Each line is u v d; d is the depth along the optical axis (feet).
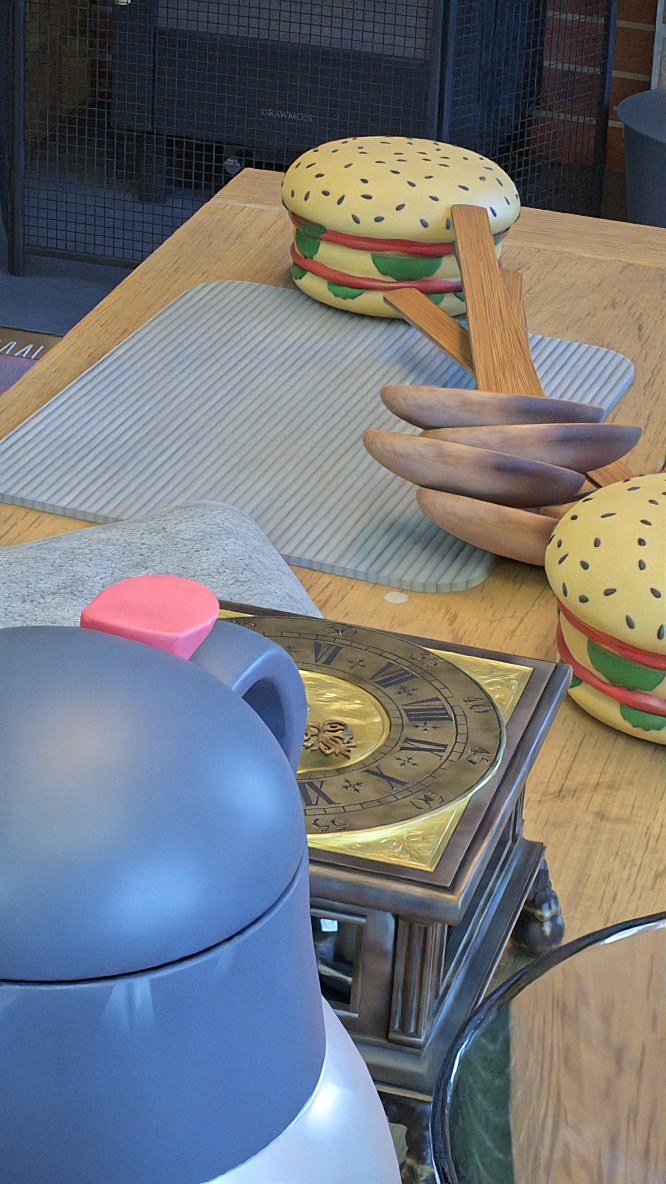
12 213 10.848
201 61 11.269
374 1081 2.227
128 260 10.770
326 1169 1.594
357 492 3.509
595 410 3.290
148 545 3.131
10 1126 1.475
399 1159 2.341
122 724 1.500
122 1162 1.498
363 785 2.253
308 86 10.223
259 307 4.068
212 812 1.489
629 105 10.642
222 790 1.502
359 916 2.185
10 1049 1.457
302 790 2.241
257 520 3.423
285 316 4.040
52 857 1.443
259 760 1.544
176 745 1.504
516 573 3.354
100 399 3.738
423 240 3.945
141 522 3.232
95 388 3.771
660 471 3.661
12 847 1.443
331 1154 1.602
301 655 2.453
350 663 2.444
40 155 12.322
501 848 2.473
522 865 2.527
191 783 1.491
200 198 11.871
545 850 2.571
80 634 1.590
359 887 2.138
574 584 2.953
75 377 3.836
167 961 1.466
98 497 3.462
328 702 2.383
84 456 3.570
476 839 2.200
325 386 3.812
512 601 3.287
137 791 1.472
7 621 2.965
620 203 12.079
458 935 2.340
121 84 11.423
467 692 2.408
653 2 12.074
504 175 4.075
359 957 2.201
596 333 4.074
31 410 3.728
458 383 3.843
